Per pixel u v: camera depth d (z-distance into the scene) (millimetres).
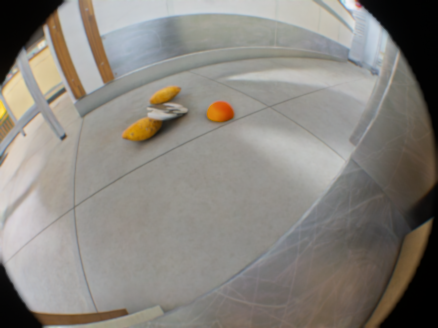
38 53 677
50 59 900
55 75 1126
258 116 398
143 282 179
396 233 70
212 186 274
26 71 172
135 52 519
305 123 375
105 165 331
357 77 947
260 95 482
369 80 1045
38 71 860
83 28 283
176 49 615
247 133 355
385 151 87
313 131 353
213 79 602
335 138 334
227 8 529
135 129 327
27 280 124
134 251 209
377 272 59
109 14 306
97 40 360
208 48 693
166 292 171
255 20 648
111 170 319
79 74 425
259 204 246
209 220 237
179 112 405
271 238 210
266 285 78
